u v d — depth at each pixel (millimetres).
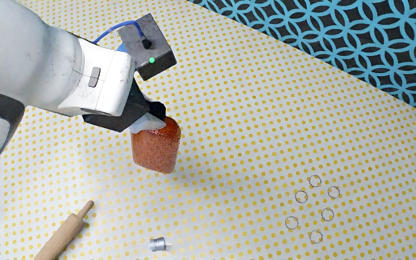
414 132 846
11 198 767
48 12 1030
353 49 838
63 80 302
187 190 781
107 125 417
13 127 281
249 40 971
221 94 892
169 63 378
